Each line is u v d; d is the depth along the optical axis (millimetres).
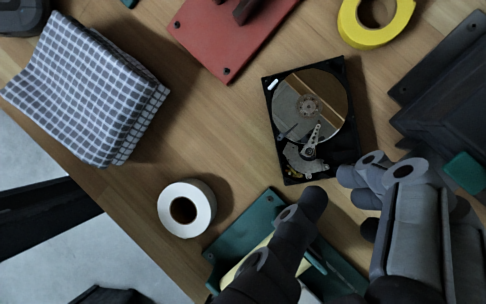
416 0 275
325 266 279
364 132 303
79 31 296
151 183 373
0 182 1623
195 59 335
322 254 304
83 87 297
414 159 89
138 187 379
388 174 92
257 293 83
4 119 1549
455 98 198
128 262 1503
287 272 103
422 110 231
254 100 326
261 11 298
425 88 273
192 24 317
